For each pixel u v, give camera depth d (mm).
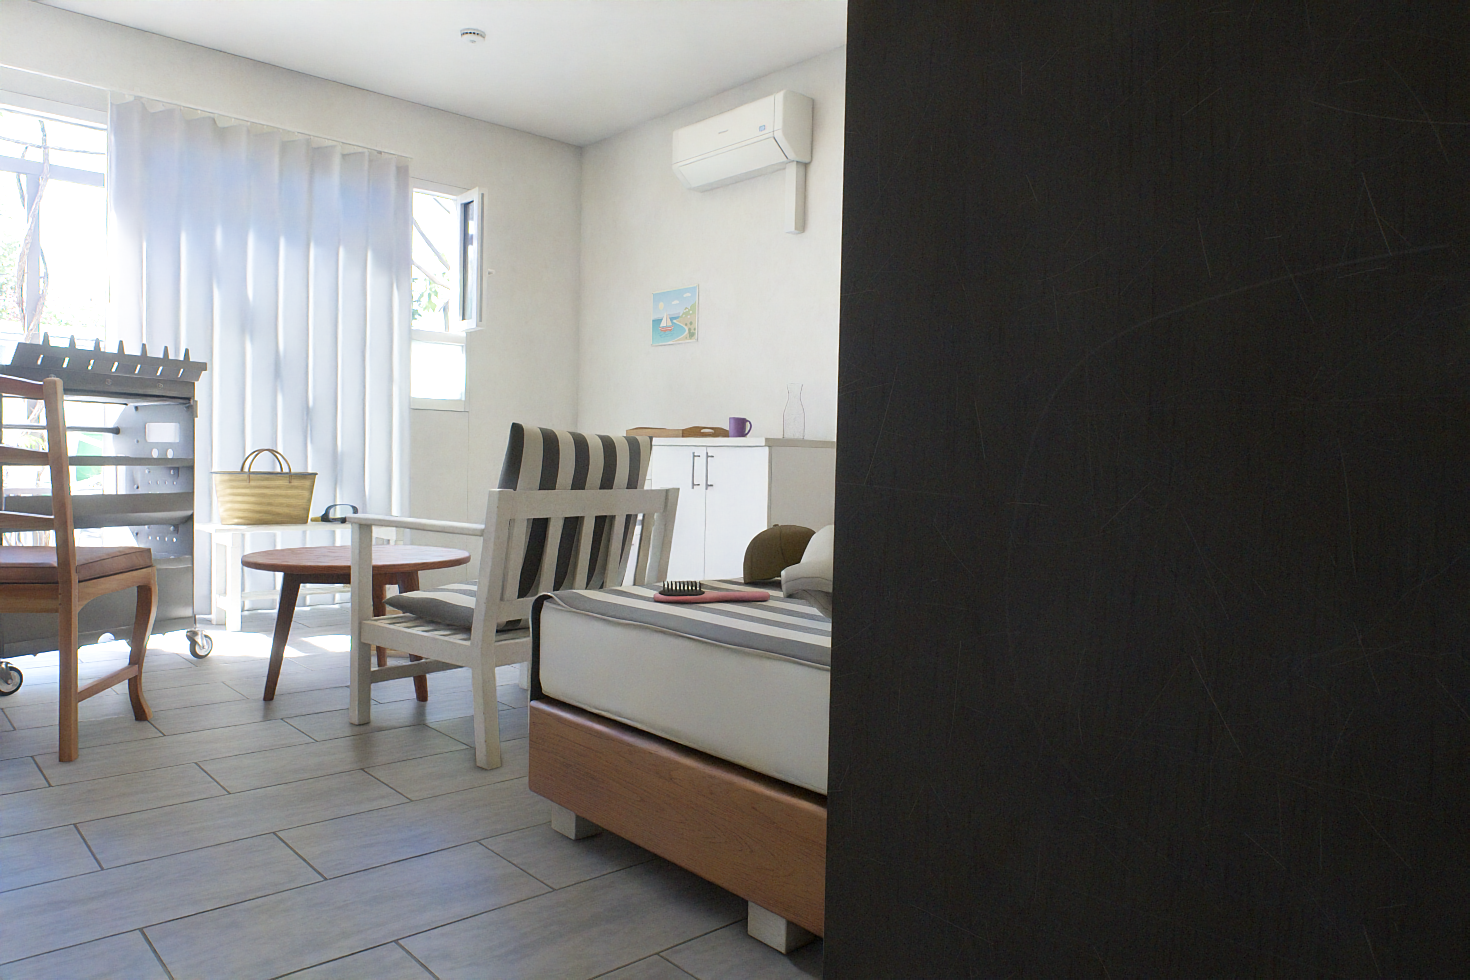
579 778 1968
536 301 5877
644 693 1821
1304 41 310
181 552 3694
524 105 5348
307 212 4827
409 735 2783
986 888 397
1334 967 305
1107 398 359
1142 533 349
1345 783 303
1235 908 327
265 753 2589
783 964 1566
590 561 2808
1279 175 316
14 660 3630
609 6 4148
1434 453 286
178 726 2821
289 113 4917
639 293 5624
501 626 2668
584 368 6038
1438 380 285
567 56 4678
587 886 1833
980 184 398
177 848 1964
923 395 419
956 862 408
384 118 5233
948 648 410
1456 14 281
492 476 5730
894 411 431
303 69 4911
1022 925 385
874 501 439
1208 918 333
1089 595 364
